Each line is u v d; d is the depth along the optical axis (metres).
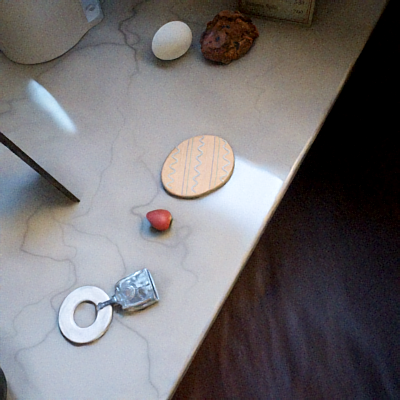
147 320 0.373
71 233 0.424
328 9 0.495
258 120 0.444
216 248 0.391
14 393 0.365
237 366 0.595
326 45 0.472
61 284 0.402
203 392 0.587
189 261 0.390
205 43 0.476
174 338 0.362
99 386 0.355
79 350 0.371
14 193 0.457
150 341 0.364
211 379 0.593
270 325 0.611
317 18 0.492
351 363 0.572
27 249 0.424
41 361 0.373
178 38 0.468
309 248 0.650
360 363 0.570
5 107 0.515
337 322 0.597
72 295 0.387
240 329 0.616
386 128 0.755
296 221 0.673
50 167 0.464
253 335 0.609
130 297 0.369
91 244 0.415
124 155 0.454
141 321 0.373
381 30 0.606
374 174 0.685
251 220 0.397
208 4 0.533
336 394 0.559
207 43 0.475
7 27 0.494
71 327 0.374
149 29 0.532
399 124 0.762
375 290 0.607
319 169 0.705
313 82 0.454
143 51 0.517
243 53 0.482
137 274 0.378
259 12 0.500
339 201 0.675
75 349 0.372
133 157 0.451
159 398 0.343
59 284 0.402
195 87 0.478
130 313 0.378
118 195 0.434
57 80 0.520
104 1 0.570
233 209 0.405
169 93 0.481
